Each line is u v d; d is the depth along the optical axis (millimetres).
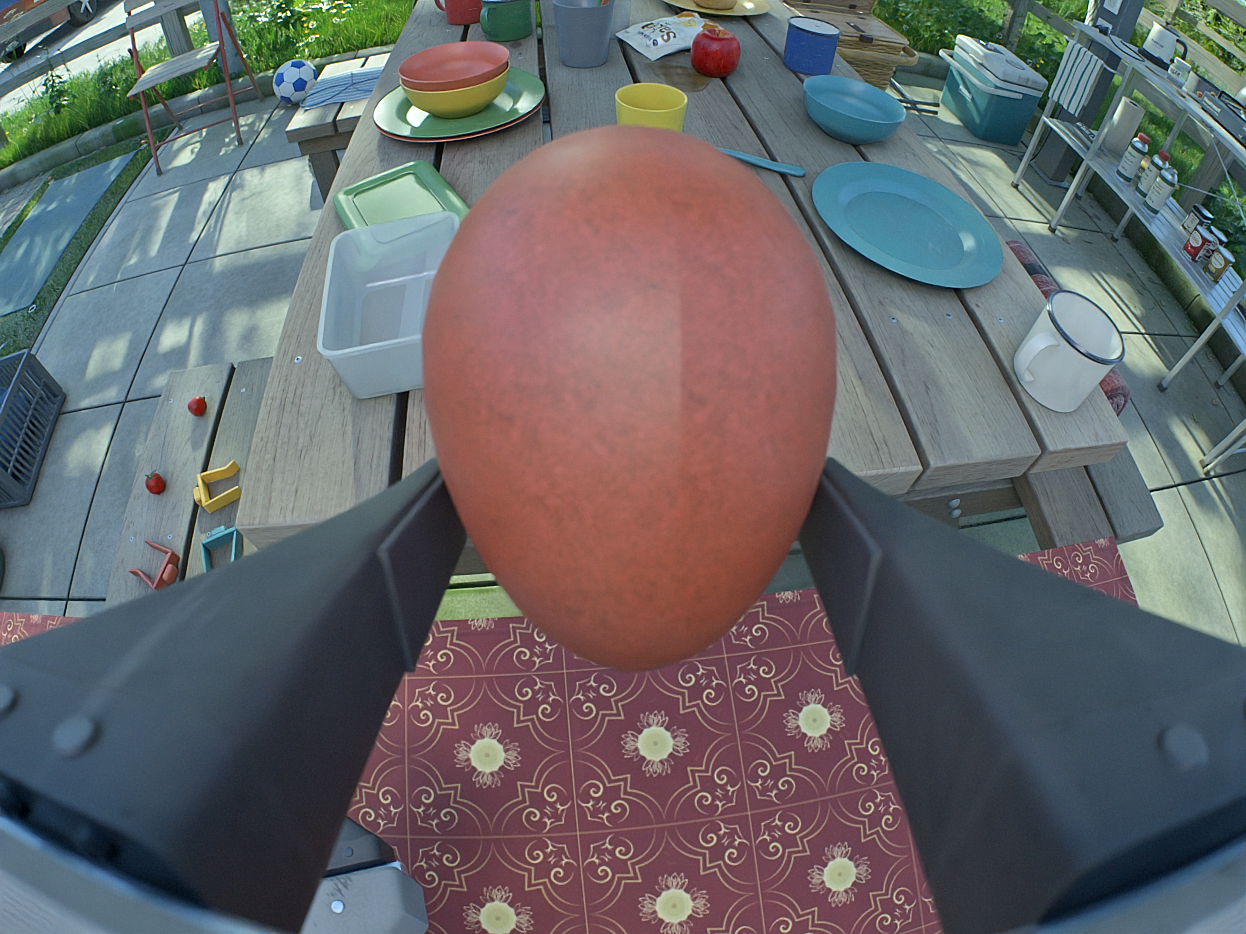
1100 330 464
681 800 345
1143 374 1567
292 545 66
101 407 1404
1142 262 1937
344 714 56
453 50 714
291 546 66
